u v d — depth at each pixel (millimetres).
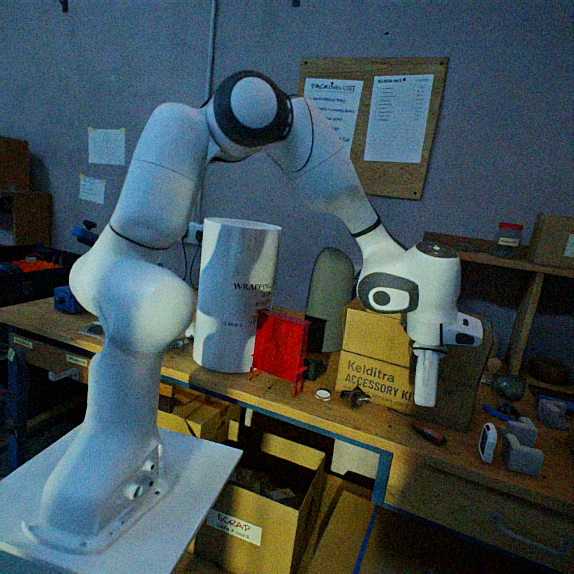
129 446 670
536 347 1475
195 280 1974
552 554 833
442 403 984
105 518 629
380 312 788
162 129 624
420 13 1454
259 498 1223
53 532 617
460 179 1483
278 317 1024
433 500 906
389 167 1556
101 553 604
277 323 1029
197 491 742
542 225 1254
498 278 1486
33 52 2131
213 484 763
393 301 762
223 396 1100
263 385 1074
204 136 654
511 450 852
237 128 606
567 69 1327
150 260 700
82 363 1252
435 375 765
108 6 1924
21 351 1332
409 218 1566
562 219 1232
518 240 1321
